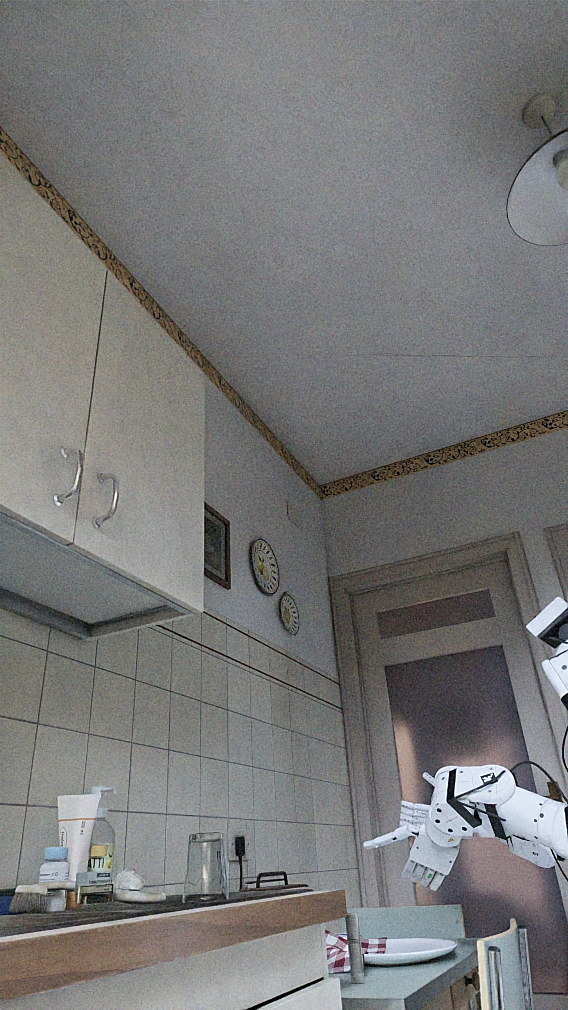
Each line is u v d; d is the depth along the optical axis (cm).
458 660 281.5
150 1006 62.4
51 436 106.7
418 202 200.6
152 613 140.0
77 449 106.6
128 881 104.6
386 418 297.8
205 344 249.4
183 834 161.4
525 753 253.9
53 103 169.0
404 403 288.7
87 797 105.9
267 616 242.5
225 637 207.8
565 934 223.9
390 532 314.3
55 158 181.9
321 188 194.6
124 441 126.0
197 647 190.9
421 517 310.2
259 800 199.5
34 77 163.3
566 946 222.4
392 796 267.9
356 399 284.3
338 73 166.5
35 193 121.4
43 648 136.0
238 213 200.4
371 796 268.9
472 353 262.5
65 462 108.1
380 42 160.8
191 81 166.2
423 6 154.5
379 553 312.1
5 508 93.6
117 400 127.7
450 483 311.0
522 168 157.9
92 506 111.5
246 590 232.3
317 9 153.8
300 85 168.6
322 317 240.5
